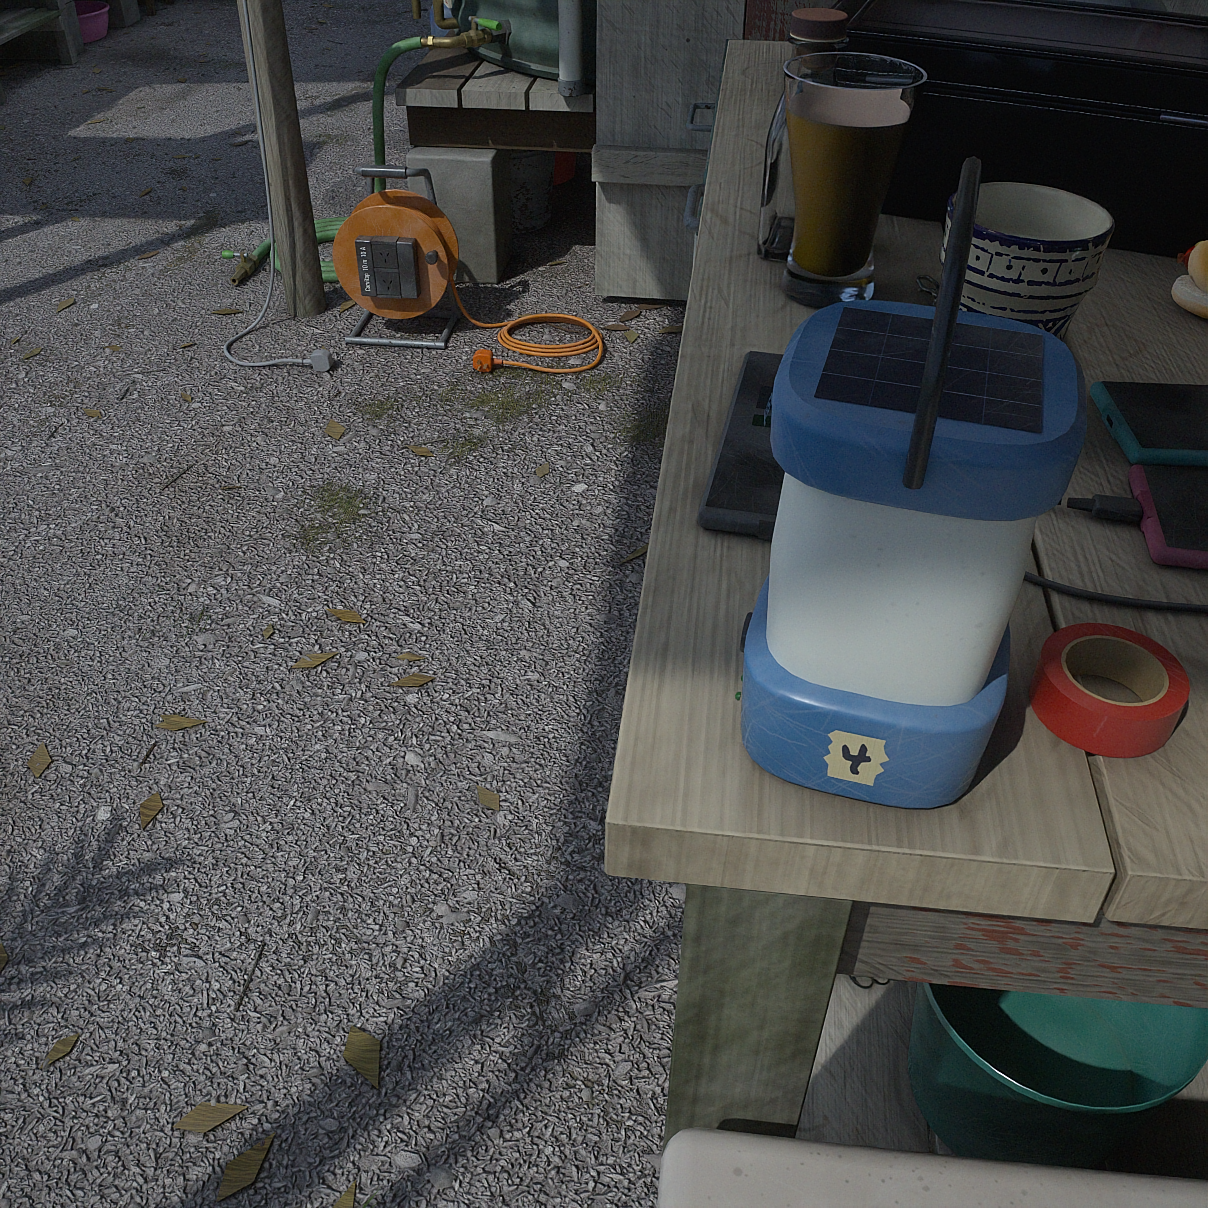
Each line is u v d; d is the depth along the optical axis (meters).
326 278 2.888
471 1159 1.206
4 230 3.197
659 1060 1.295
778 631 0.400
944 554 0.351
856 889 0.420
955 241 0.300
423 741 1.677
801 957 0.453
